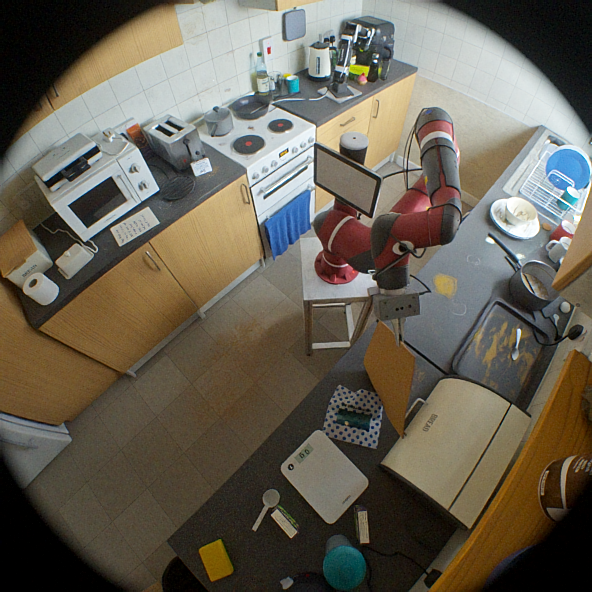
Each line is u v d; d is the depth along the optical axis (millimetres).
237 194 1572
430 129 750
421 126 782
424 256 2309
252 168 1534
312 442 873
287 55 1844
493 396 773
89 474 1627
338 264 1206
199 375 1914
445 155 690
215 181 1442
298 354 1964
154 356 1980
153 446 1712
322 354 1960
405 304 725
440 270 1165
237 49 1572
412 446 786
